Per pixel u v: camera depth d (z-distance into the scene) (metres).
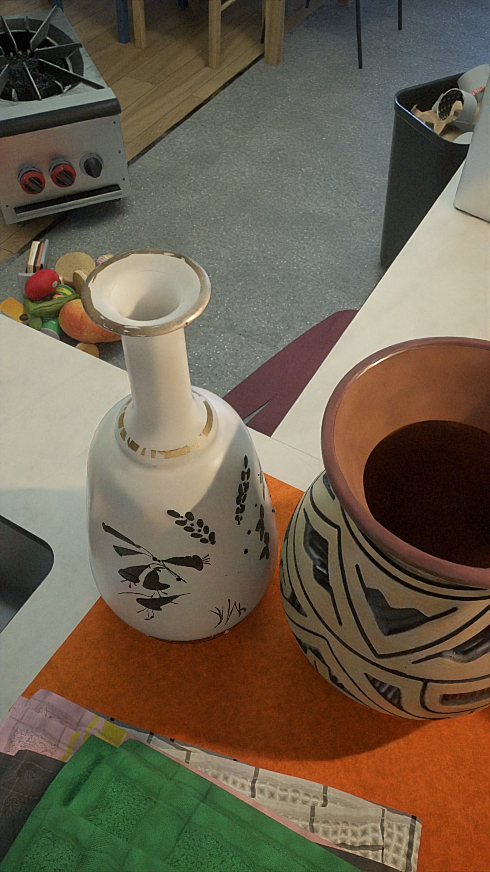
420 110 1.796
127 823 0.345
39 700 0.416
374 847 0.370
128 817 0.347
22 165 1.979
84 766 0.374
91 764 0.375
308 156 2.448
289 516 0.510
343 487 0.288
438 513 0.470
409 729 0.419
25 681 0.440
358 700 0.376
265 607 0.467
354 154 2.456
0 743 0.398
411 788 0.399
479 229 0.727
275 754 0.410
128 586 0.388
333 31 3.065
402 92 1.728
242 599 0.411
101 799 0.352
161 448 0.334
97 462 0.351
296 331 1.910
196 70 2.841
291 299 1.990
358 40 2.768
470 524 0.459
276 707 0.427
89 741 0.388
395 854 0.374
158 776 0.364
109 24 3.107
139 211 2.248
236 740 0.415
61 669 0.441
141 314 0.304
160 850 0.337
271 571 0.433
